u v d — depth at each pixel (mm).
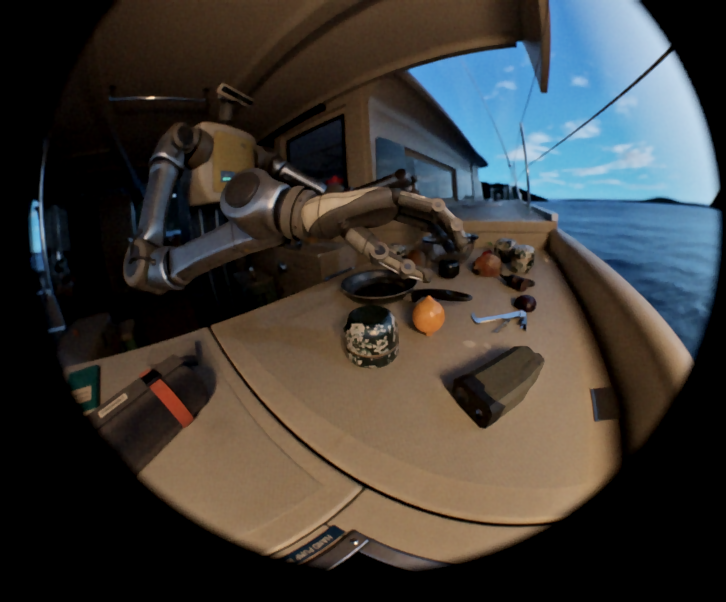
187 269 254
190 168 490
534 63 597
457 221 221
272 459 109
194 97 894
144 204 288
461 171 3467
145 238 258
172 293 2433
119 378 98
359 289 598
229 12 396
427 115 1830
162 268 234
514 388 153
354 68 1068
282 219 218
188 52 499
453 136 2543
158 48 348
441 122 2039
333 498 74
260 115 1504
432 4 531
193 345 252
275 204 220
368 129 1284
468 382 182
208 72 726
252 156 749
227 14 402
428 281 236
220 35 504
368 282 635
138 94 529
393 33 752
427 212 233
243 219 214
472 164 4369
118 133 705
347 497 77
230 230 281
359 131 1326
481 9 503
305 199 226
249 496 51
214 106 1113
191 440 88
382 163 1389
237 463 88
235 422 147
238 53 682
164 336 1318
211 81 818
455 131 2315
